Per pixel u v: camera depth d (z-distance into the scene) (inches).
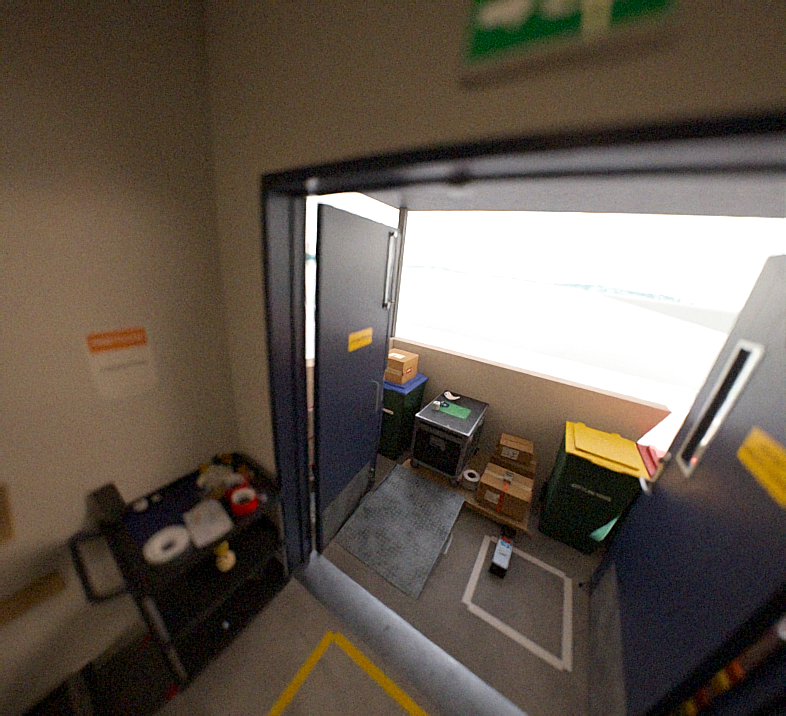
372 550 76.81
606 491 72.04
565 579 72.81
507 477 89.46
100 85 31.15
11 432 32.65
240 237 44.76
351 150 29.60
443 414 98.43
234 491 50.46
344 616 61.02
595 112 18.16
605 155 18.79
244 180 40.81
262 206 39.69
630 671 40.99
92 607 45.11
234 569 50.94
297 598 63.77
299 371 53.00
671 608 37.70
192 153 41.36
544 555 79.50
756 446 32.91
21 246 29.69
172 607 43.72
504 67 19.03
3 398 31.42
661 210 72.42
